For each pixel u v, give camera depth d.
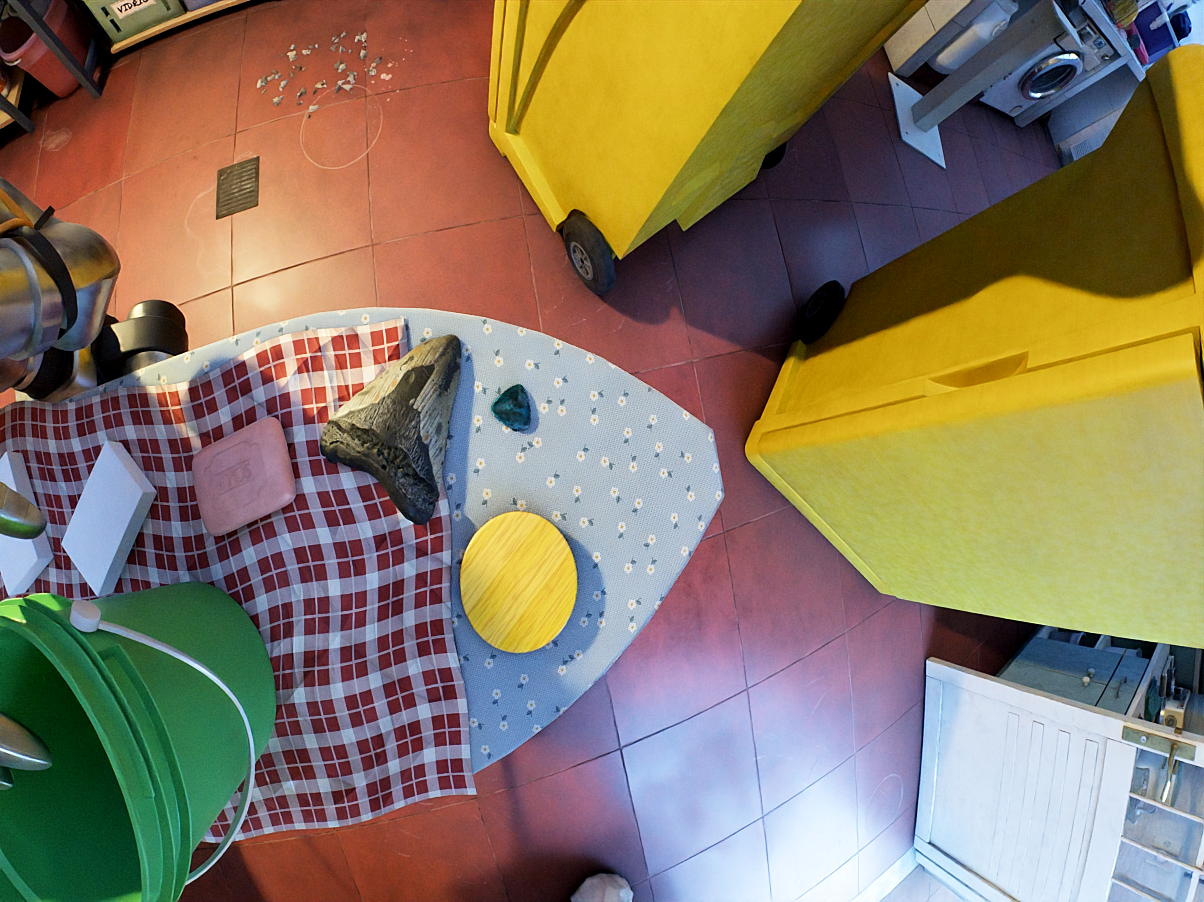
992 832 1.209
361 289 1.131
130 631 0.161
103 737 0.120
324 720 0.321
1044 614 0.884
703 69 0.582
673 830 1.280
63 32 0.676
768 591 1.417
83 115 0.837
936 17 1.517
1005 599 0.973
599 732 1.238
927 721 1.583
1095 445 0.486
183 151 0.970
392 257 1.159
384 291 1.149
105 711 0.129
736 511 1.399
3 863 0.092
